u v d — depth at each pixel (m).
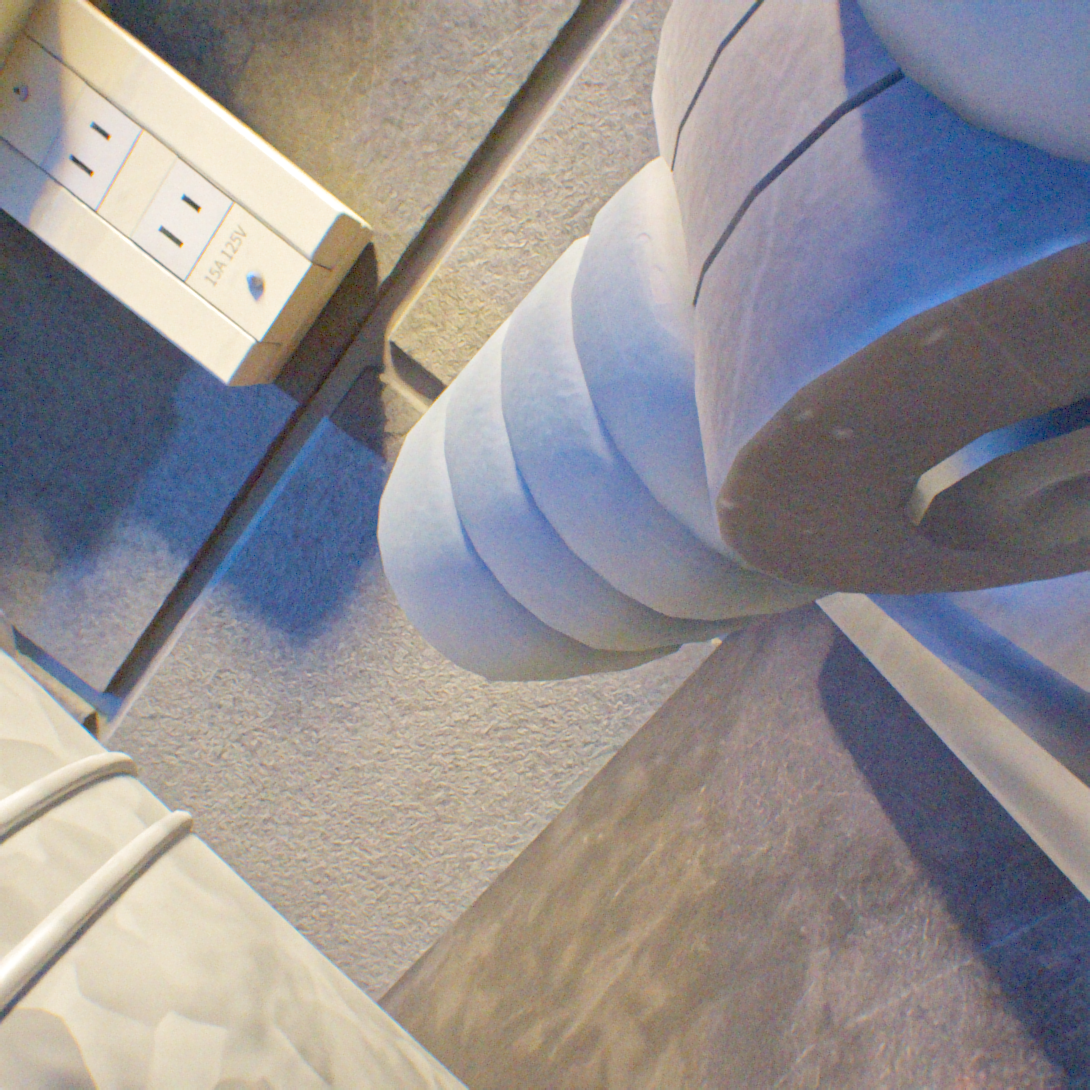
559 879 0.244
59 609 0.303
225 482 0.285
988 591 0.150
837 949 0.125
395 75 0.247
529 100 0.250
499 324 0.262
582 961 0.194
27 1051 0.084
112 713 0.318
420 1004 0.272
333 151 0.254
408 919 0.322
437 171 0.253
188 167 0.226
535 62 0.242
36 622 0.306
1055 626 0.127
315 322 0.268
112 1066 0.089
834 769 0.160
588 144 0.247
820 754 0.168
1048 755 0.079
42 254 0.271
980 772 0.085
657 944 0.171
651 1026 0.152
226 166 0.225
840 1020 0.114
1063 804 0.073
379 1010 0.146
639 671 0.287
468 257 0.258
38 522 0.296
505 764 0.301
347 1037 0.123
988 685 0.102
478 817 0.307
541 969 0.211
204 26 0.249
